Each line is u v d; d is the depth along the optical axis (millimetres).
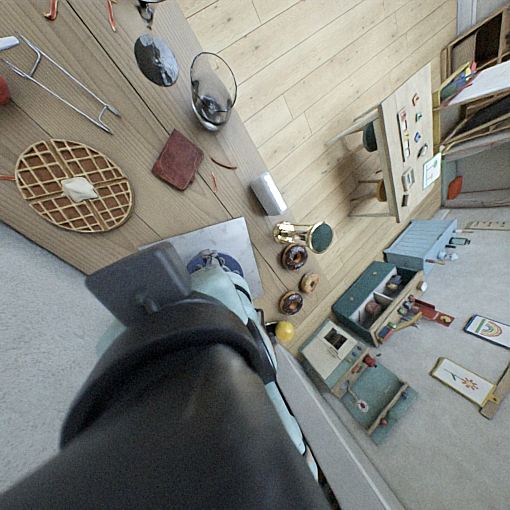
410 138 1039
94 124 279
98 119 261
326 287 669
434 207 2423
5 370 168
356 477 841
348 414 1498
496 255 1680
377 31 1256
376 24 1236
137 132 305
